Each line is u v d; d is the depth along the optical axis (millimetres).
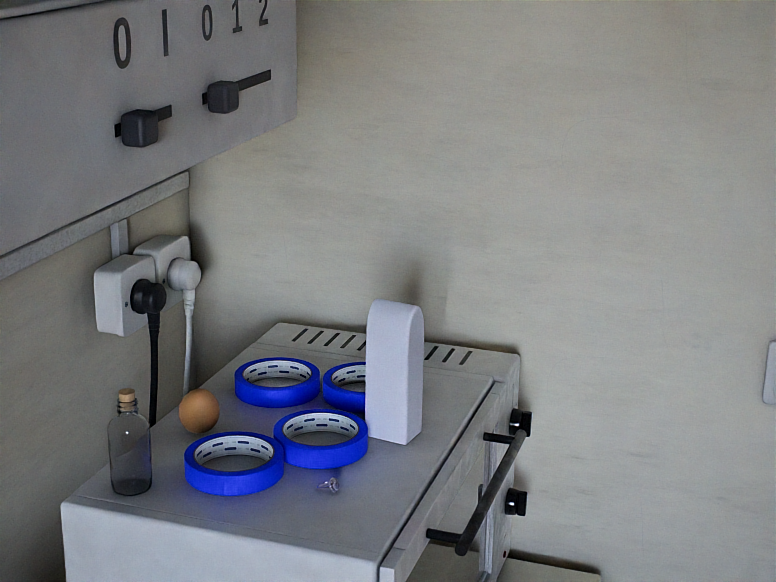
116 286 1394
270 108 734
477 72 1474
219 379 1421
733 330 1471
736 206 1425
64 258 1376
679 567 1590
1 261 1243
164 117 608
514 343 1567
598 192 1472
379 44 1502
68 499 1146
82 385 1445
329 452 1205
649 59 1405
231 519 1116
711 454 1528
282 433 1237
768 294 1445
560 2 1417
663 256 1471
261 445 1225
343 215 1587
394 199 1558
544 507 1625
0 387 1287
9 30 481
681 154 1427
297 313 1653
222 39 661
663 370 1515
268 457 1220
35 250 1299
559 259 1513
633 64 1413
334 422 1286
